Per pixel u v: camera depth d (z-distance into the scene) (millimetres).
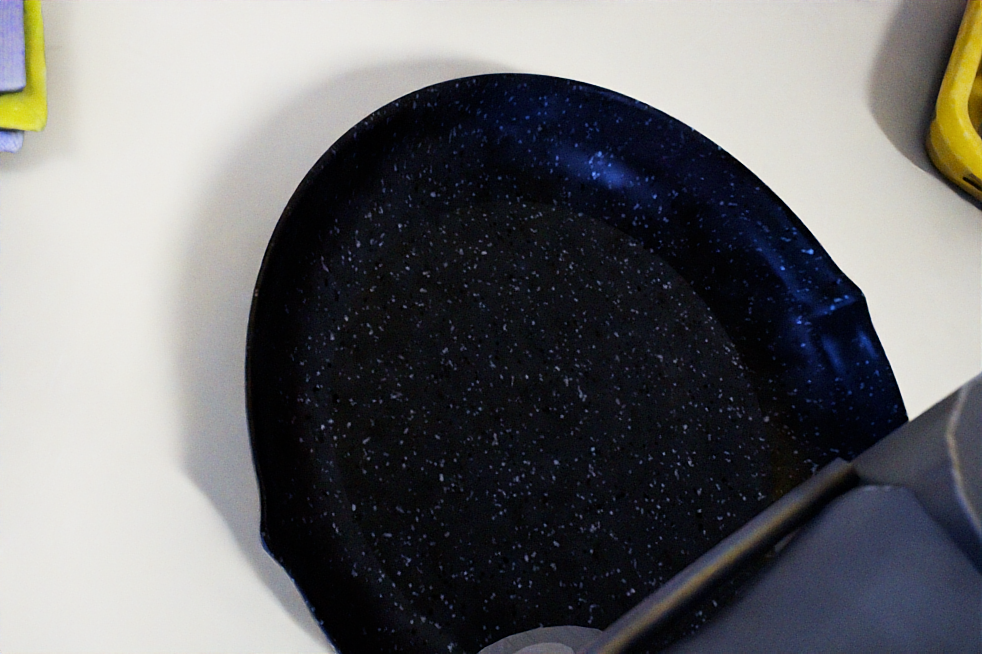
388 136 337
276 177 350
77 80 338
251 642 287
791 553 66
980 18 477
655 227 387
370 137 331
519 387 343
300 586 262
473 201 365
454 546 312
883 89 483
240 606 289
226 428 308
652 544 336
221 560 292
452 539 312
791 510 69
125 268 318
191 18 364
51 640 270
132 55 349
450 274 350
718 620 63
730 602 65
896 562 61
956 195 470
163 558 287
